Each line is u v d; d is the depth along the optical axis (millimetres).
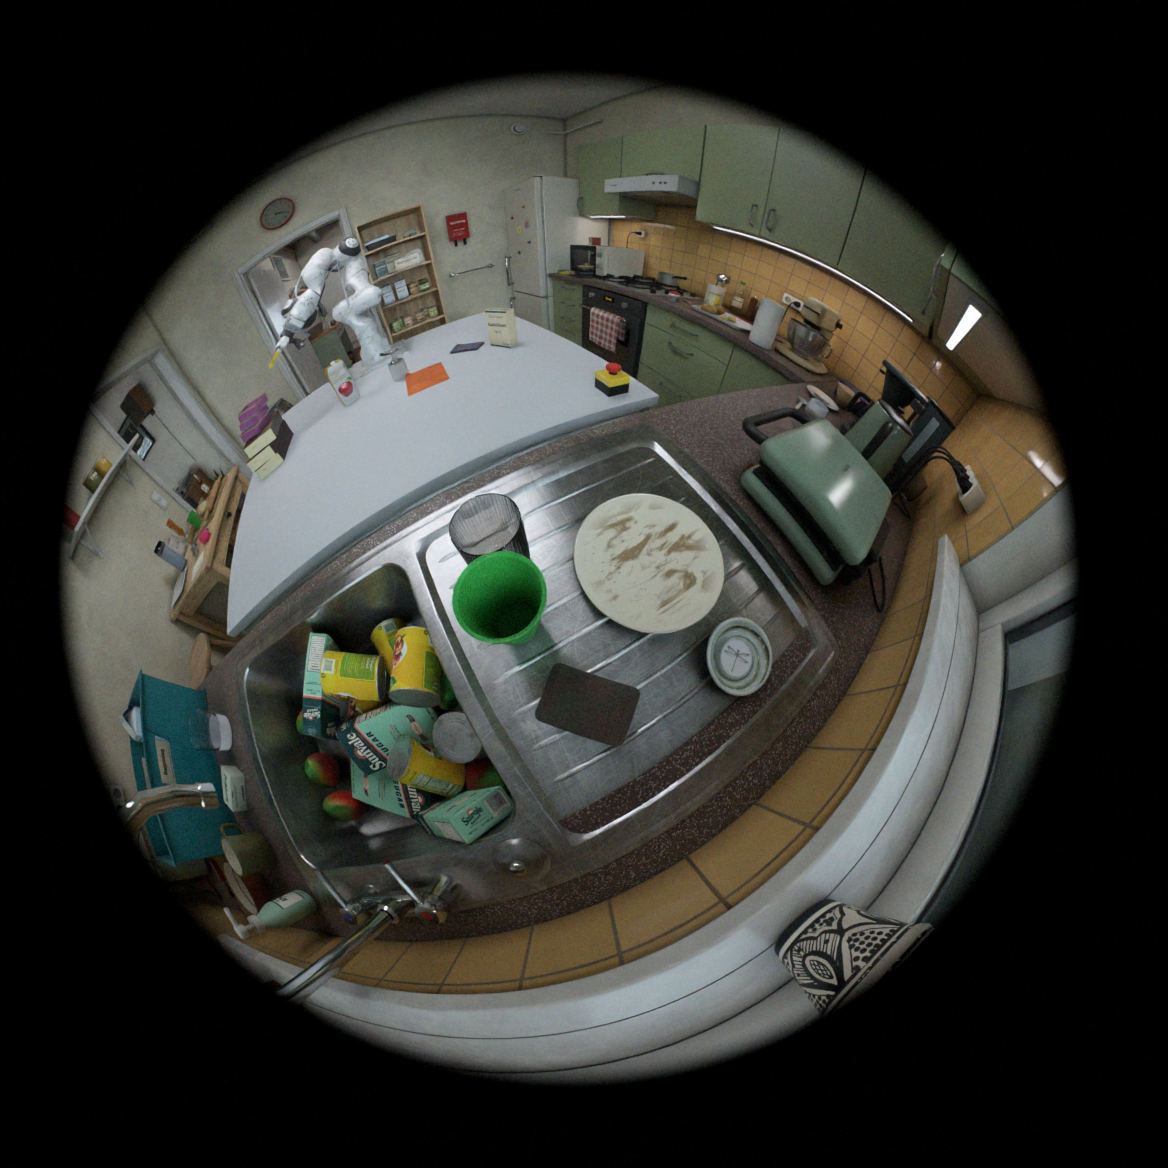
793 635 330
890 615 308
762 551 377
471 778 355
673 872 199
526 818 247
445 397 704
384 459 605
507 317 716
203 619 715
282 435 660
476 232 1139
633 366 1486
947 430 189
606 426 483
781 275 637
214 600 894
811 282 533
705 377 1148
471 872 210
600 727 266
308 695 306
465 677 314
